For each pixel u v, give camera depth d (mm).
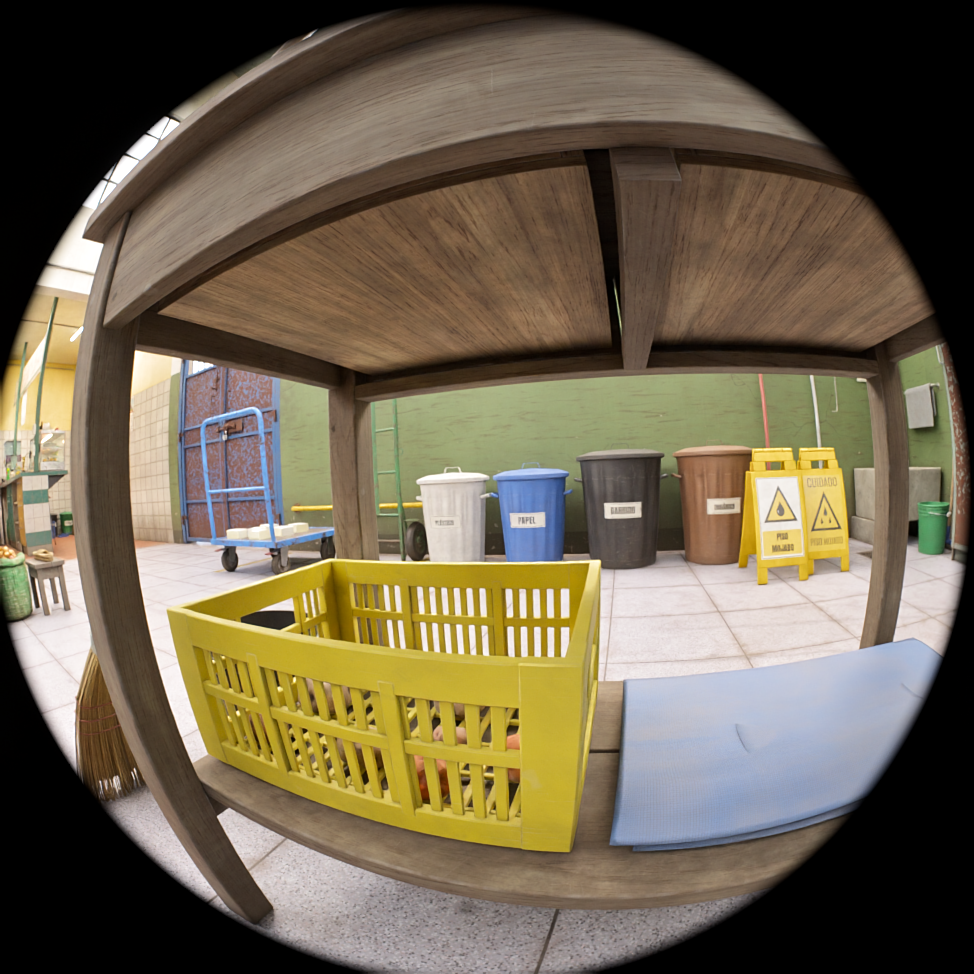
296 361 535
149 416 4078
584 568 500
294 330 403
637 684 474
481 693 245
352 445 635
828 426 2216
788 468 1675
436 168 161
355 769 281
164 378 3961
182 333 349
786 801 197
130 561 276
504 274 324
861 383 2094
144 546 3718
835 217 161
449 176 198
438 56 142
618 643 1257
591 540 2362
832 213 159
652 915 293
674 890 174
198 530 3871
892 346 370
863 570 1467
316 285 308
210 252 194
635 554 2217
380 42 142
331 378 613
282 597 488
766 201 175
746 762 261
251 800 286
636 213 170
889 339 374
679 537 2581
